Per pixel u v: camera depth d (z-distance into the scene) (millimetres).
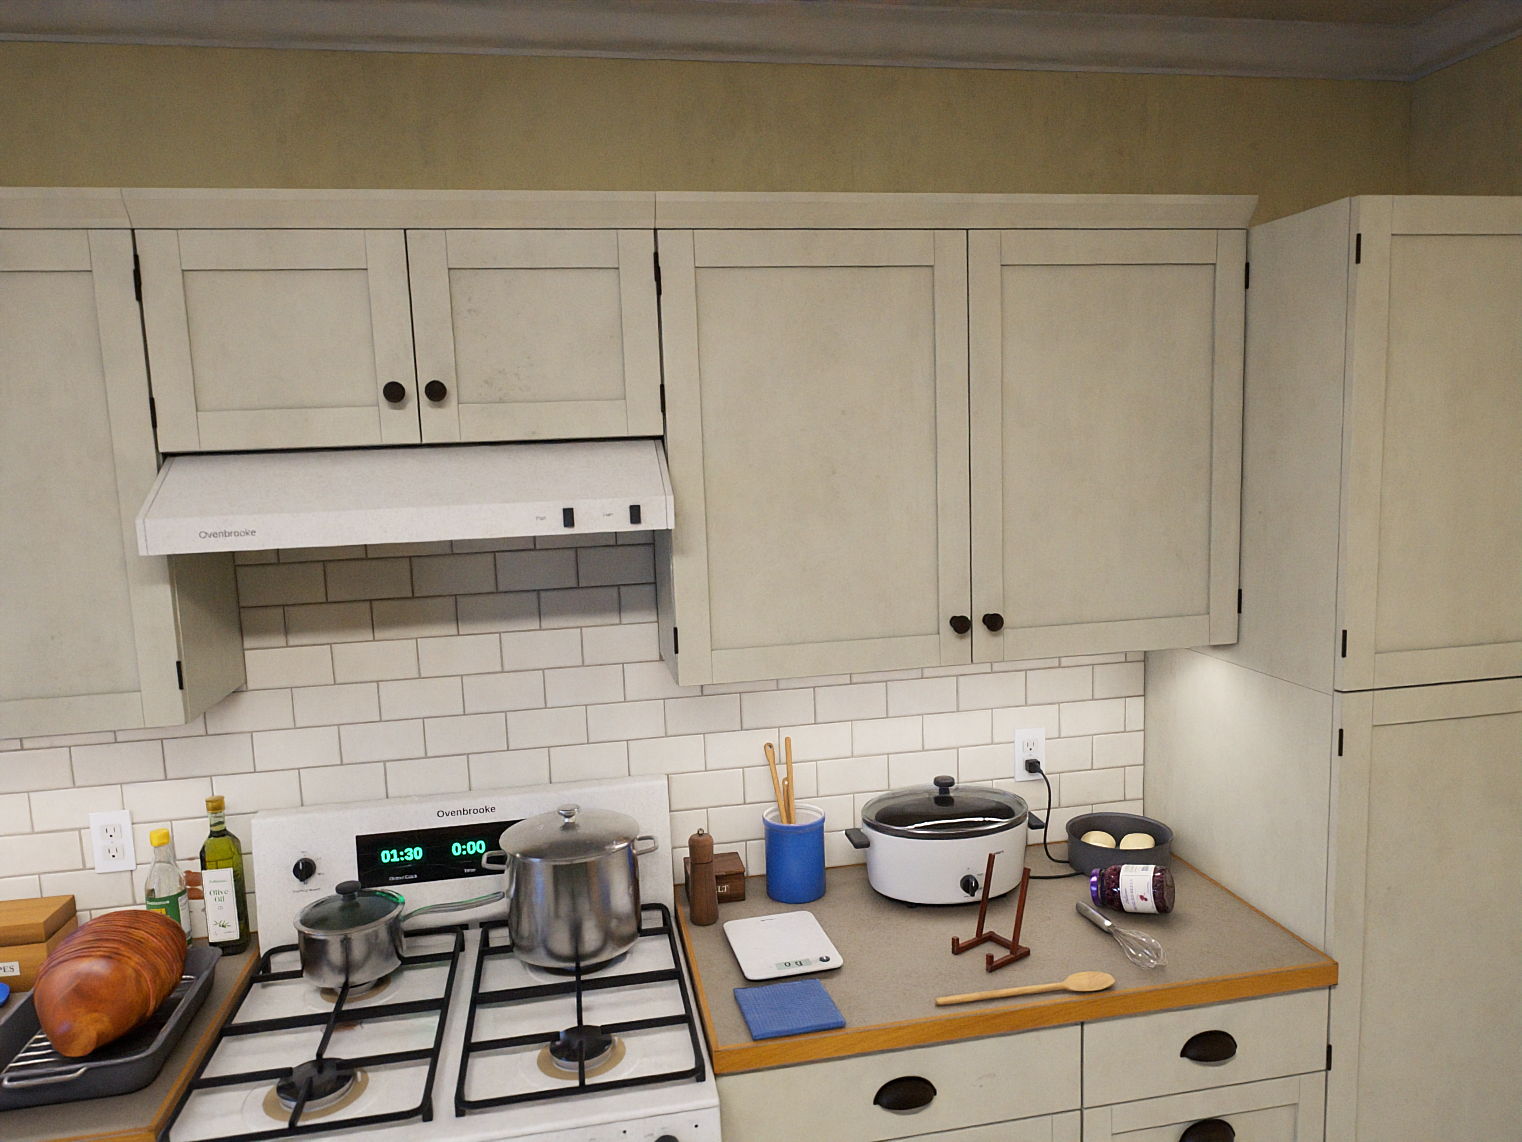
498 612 2060
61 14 1773
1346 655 1738
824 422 1811
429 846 2003
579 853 1793
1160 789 2305
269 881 1954
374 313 1649
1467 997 1878
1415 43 2223
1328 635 1765
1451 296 1702
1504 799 1841
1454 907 1849
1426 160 2266
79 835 1969
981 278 1824
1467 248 1697
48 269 1559
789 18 1985
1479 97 2129
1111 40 2114
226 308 1617
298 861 1947
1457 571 1767
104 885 1986
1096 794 2351
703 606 1803
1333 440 1727
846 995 1739
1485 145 2122
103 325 1581
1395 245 1673
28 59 1807
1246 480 1952
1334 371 1715
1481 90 2124
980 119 2124
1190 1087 1783
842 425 1818
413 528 1579
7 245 1546
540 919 1805
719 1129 1521
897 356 1821
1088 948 1867
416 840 1999
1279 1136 1839
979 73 2113
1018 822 2044
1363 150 2288
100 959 1620
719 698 2164
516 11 1899
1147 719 2340
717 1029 1653
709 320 1754
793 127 2058
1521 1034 1911
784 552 1826
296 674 2004
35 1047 1668
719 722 2170
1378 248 1659
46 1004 1571
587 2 1902
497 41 1918
